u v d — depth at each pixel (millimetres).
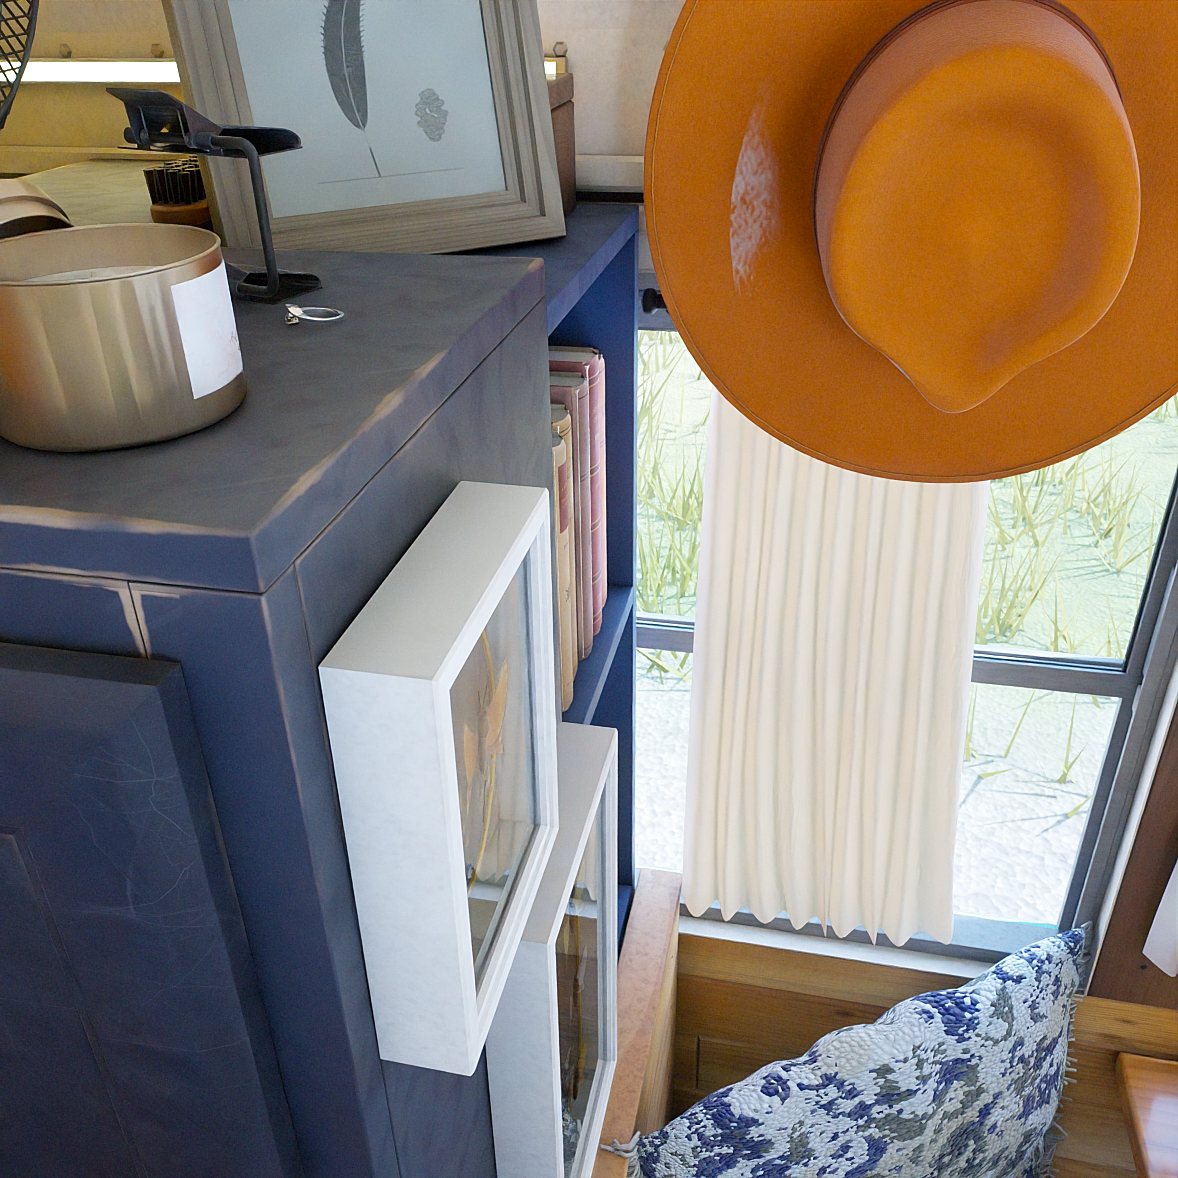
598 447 765
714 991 1148
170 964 337
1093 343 670
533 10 615
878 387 716
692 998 1160
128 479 305
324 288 484
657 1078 1028
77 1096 404
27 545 292
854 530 815
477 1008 405
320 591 316
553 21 721
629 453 841
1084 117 510
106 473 309
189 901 326
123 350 309
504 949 432
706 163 649
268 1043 376
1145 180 612
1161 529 852
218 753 316
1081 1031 1062
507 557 373
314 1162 413
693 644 995
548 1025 532
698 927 1117
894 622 829
